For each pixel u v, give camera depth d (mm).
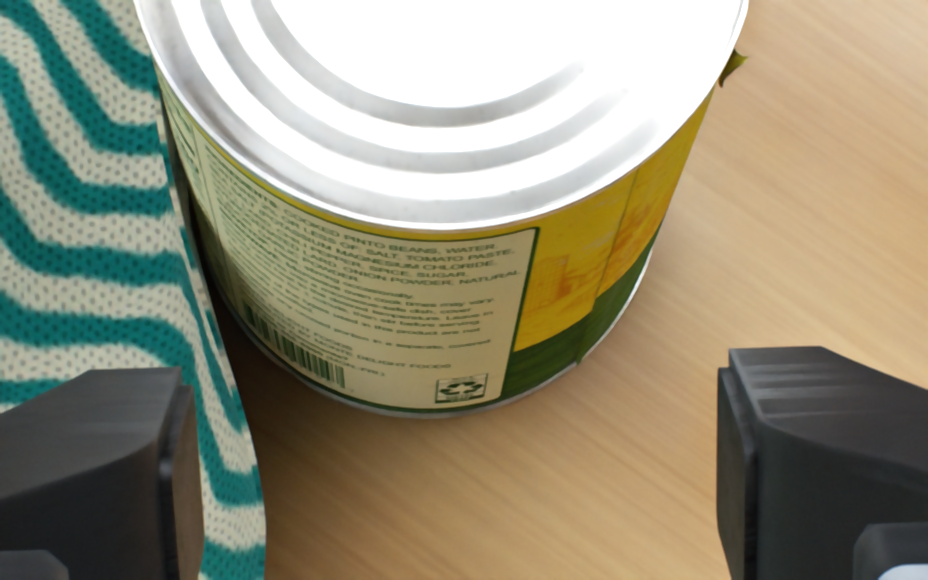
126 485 178
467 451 352
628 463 352
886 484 172
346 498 349
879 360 358
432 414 351
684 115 259
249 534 324
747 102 368
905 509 171
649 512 350
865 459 173
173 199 304
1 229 349
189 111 257
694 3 265
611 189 261
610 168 260
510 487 350
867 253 362
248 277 312
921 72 371
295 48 262
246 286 320
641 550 348
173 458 184
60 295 354
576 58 263
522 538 348
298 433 351
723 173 365
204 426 340
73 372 351
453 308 289
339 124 260
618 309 347
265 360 354
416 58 263
